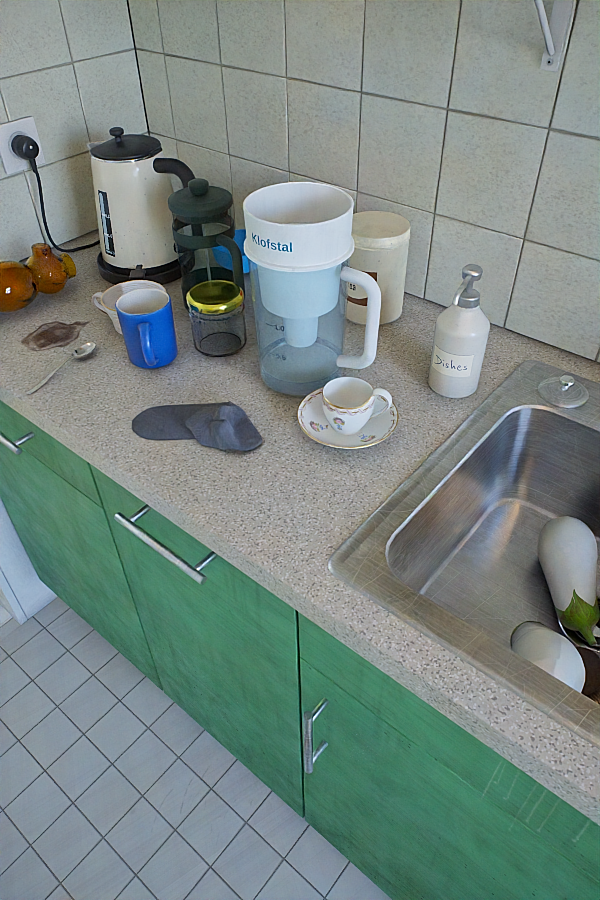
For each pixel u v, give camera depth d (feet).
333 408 2.665
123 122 4.245
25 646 5.385
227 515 2.491
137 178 3.502
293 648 2.697
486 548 3.057
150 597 3.625
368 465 2.685
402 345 3.341
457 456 2.706
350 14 3.067
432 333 3.421
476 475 2.895
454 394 2.980
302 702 2.961
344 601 2.195
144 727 4.866
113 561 3.720
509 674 1.977
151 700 5.022
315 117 3.496
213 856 4.229
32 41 3.604
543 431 3.006
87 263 4.077
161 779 4.589
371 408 2.703
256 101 3.695
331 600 2.199
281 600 2.522
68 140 4.007
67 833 4.342
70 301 3.726
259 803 4.463
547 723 1.877
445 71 2.921
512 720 1.885
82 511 3.595
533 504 3.244
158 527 2.966
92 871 4.176
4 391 3.134
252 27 3.452
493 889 2.680
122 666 5.238
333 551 2.354
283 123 3.654
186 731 4.839
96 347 3.368
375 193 3.505
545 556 2.823
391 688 2.315
